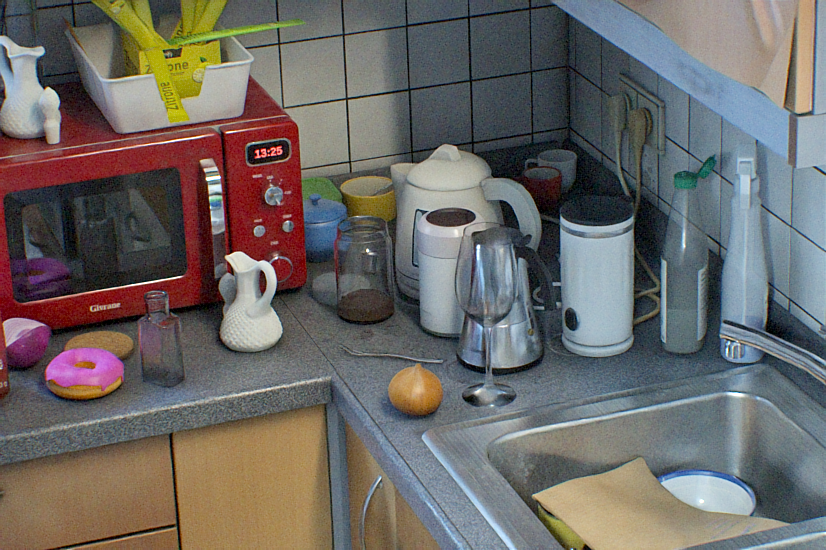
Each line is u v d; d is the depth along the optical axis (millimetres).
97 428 2981
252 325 3133
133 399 3026
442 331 3158
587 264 3040
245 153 3204
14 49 3179
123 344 3160
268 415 3081
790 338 3069
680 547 2794
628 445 2952
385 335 3181
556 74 3699
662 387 2992
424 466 2827
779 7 2289
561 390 3005
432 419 2942
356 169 3639
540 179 3546
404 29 3583
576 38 3651
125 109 3163
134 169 3158
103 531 3058
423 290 3157
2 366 3020
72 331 3230
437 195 3226
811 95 2294
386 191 3602
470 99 3665
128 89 3149
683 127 3322
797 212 3028
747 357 3052
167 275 3234
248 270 3116
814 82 2287
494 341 3041
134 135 3179
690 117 3295
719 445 2998
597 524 2809
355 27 3554
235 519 3120
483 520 2699
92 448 3010
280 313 3261
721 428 2991
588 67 3623
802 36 2264
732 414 2983
